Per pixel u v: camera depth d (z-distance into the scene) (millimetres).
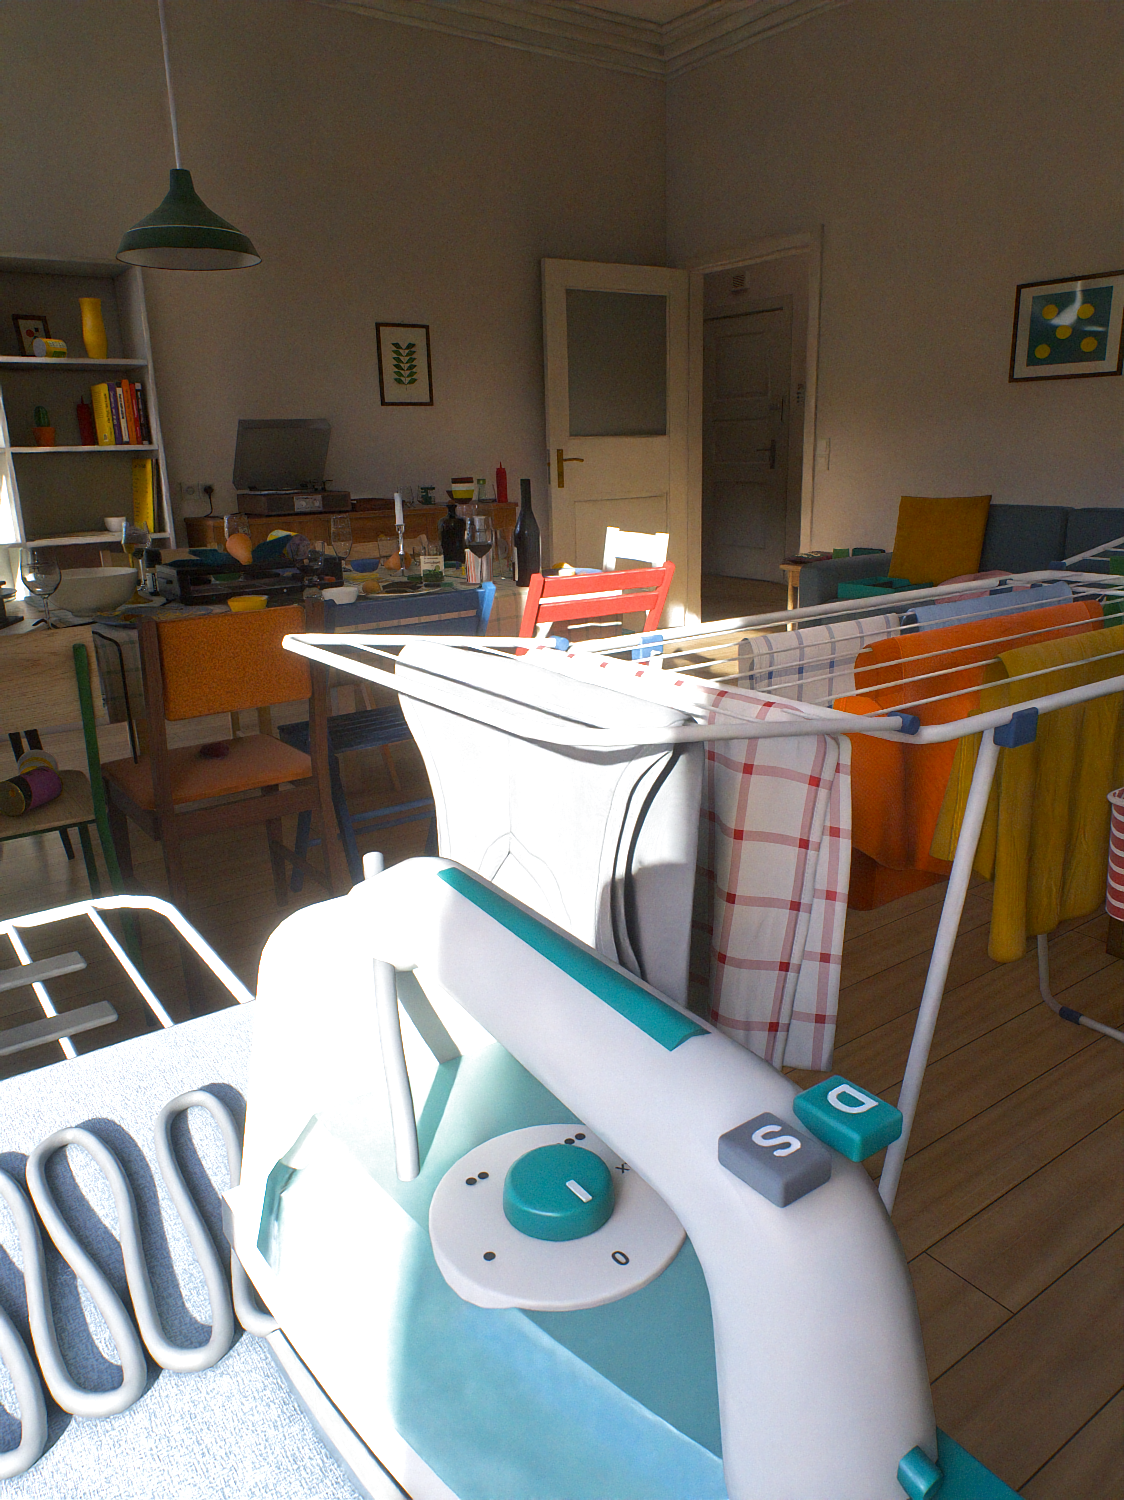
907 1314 187
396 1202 277
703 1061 207
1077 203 4319
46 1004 547
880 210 5062
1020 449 4710
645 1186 278
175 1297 342
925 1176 1694
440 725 1068
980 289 4725
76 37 4349
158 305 4741
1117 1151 1741
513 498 6026
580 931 927
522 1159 277
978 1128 1808
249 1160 332
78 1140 415
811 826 933
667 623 6622
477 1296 247
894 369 5159
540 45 5504
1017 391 4672
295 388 5175
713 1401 218
